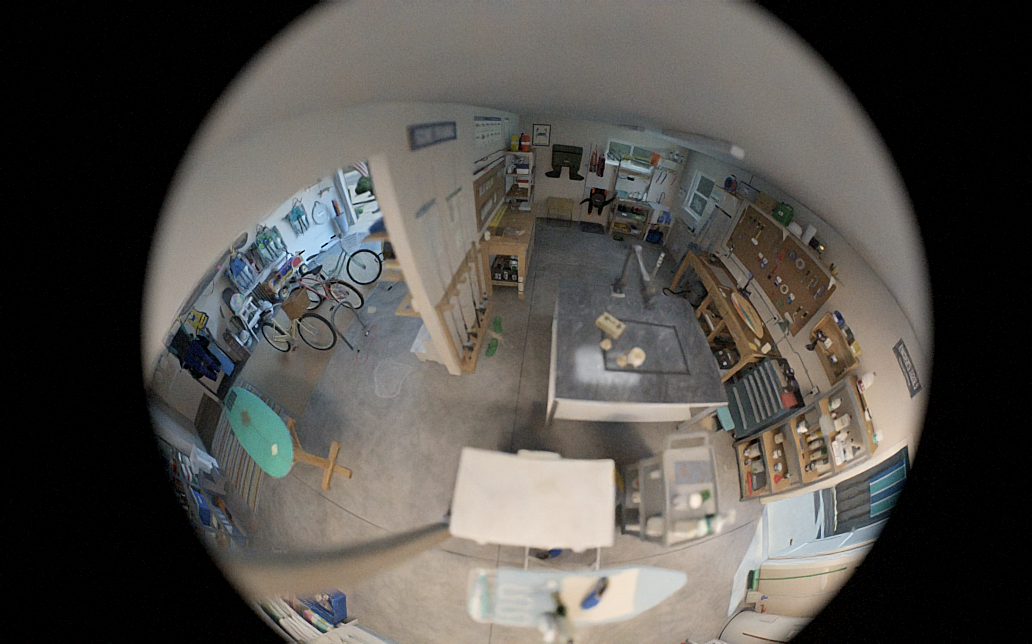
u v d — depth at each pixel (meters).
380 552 0.366
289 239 3.089
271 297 2.882
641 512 1.215
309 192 3.223
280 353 2.242
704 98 0.306
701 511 0.940
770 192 1.611
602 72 0.375
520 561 1.293
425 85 0.474
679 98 0.405
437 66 0.306
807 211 1.106
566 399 1.485
